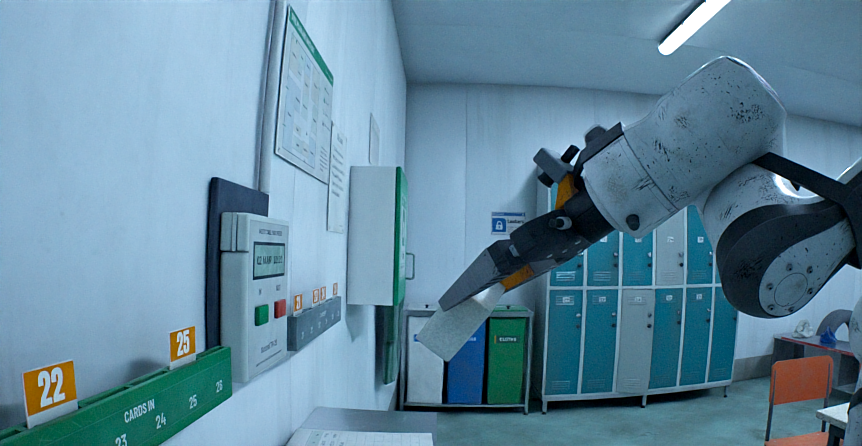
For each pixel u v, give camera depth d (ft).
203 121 1.882
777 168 1.037
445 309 1.585
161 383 1.244
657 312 11.786
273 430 2.740
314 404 3.775
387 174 5.275
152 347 1.499
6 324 0.828
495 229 13.604
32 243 0.937
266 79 2.533
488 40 10.860
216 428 1.961
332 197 4.356
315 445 2.855
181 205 1.730
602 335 11.824
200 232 1.895
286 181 3.060
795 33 7.960
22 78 0.858
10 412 0.800
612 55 11.110
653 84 12.799
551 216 1.355
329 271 4.375
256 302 2.064
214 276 1.930
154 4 1.407
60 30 0.966
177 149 1.682
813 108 12.351
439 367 12.139
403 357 12.089
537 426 10.926
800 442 4.846
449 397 12.087
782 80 10.724
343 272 5.044
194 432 1.750
